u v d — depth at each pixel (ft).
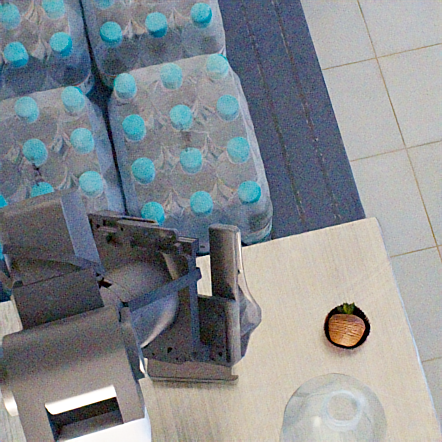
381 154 6.854
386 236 6.663
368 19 7.190
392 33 7.149
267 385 3.721
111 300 2.262
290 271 3.860
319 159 6.368
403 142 6.879
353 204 6.268
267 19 6.704
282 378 3.728
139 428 1.948
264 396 3.708
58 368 1.932
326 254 3.878
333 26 7.178
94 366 1.936
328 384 3.717
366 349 3.755
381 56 7.094
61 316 2.114
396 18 7.187
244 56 6.619
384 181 6.788
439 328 6.454
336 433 3.658
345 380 3.720
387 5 7.223
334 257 3.874
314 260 3.872
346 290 3.830
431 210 6.713
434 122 6.919
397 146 6.868
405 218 6.700
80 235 2.180
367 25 7.175
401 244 6.642
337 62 7.085
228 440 3.660
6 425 3.697
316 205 6.272
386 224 6.689
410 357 3.741
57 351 1.942
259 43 6.647
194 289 2.434
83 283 2.110
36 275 2.102
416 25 7.165
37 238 2.093
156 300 2.326
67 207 2.161
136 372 1.992
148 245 2.439
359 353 3.751
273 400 3.703
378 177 6.798
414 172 6.805
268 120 6.466
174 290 2.363
